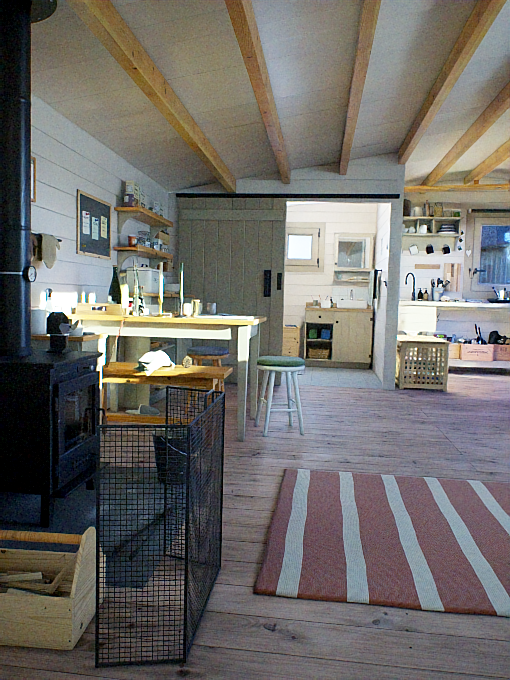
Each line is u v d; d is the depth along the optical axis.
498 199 7.015
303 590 1.623
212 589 1.617
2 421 2.013
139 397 4.199
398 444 3.355
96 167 3.794
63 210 3.337
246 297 5.482
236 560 1.815
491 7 2.430
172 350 4.881
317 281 7.378
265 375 3.637
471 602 1.581
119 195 4.241
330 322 6.971
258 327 3.863
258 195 5.392
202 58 2.805
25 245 2.156
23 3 2.082
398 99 3.809
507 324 7.105
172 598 1.576
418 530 2.082
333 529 2.070
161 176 4.972
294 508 2.260
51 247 3.022
